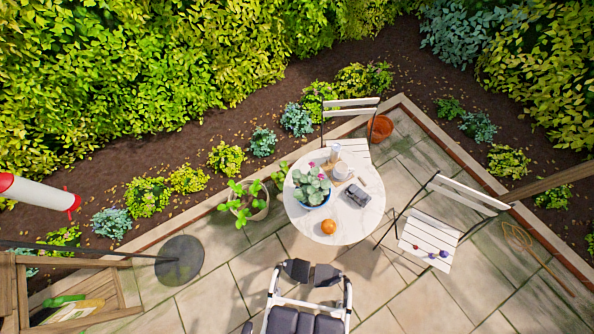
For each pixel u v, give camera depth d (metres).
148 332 1.630
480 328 1.594
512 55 2.032
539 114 2.150
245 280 1.761
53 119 1.688
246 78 2.325
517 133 2.220
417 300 1.676
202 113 2.322
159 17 1.775
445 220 1.923
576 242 1.777
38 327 1.039
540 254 1.792
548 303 1.649
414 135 2.296
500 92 2.449
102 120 1.946
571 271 1.724
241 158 2.119
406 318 1.630
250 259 1.825
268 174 2.065
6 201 2.037
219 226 1.946
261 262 1.814
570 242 1.778
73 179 2.117
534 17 1.890
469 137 2.209
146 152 2.225
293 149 2.201
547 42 1.940
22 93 1.552
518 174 1.953
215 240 1.896
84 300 1.386
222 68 2.174
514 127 2.251
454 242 1.407
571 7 1.737
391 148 2.237
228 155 1.978
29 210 1.996
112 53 1.554
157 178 1.983
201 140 2.271
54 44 1.500
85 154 2.232
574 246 1.765
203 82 2.147
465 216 1.934
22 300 1.046
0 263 1.027
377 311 1.651
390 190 2.050
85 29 1.407
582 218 1.856
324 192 1.132
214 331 1.623
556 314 1.619
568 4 1.668
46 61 1.533
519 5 1.979
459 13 2.183
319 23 2.309
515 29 2.080
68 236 1.799
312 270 1.780
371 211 1.258
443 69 2.616
